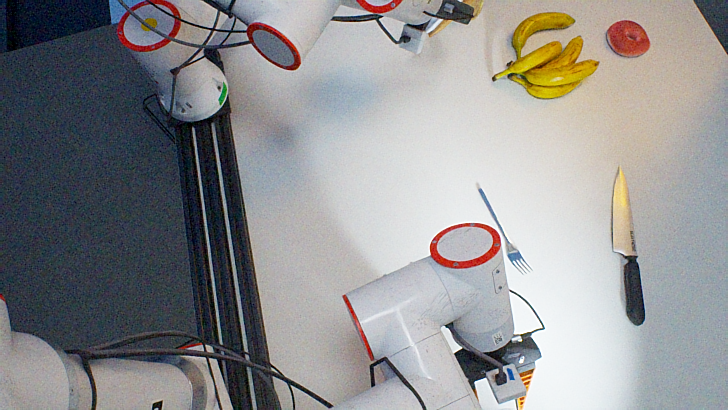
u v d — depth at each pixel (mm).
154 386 496
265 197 977
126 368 464
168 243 1881
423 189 963
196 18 867
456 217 938
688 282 868
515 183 955
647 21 1071
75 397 345
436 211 945
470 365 593
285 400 840
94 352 411
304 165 997
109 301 1814
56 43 2267
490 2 1115
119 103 2125
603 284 876
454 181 965
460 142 994
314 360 861
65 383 338
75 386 348
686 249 889
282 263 927
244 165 1006
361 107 1038
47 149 2065
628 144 970
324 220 952
